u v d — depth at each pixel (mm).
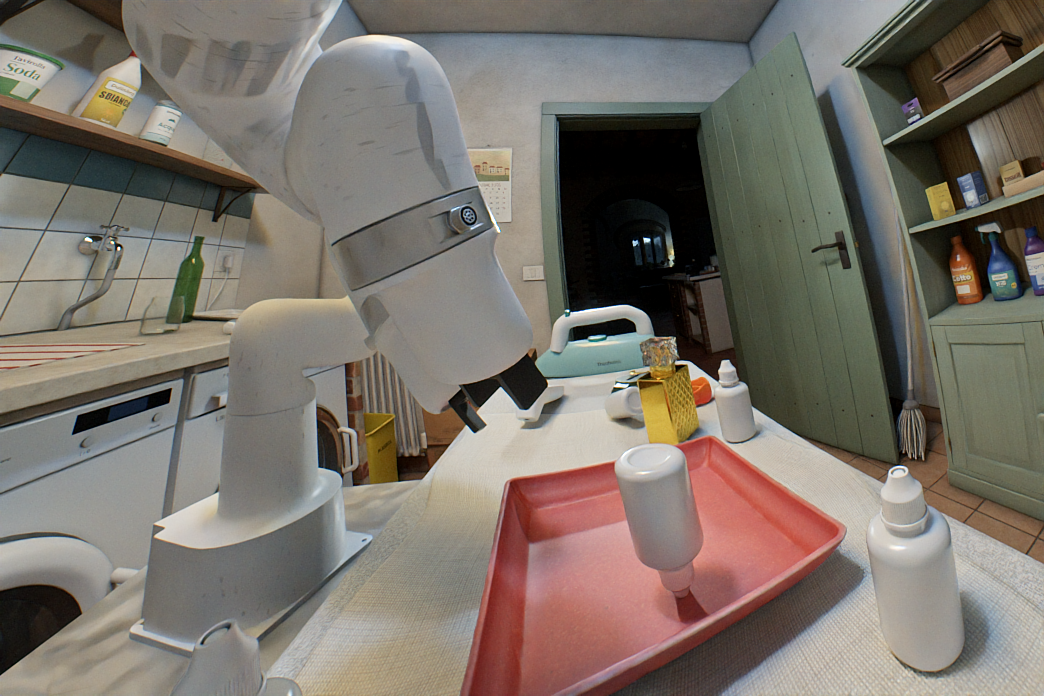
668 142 5728
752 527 129
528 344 118
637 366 580
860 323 1206
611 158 5407
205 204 552
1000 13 1046
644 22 2464
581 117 2183
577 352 574
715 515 145
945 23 1193
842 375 1220
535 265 1672
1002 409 634
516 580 80
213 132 70
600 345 594
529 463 217
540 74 2186
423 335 94
